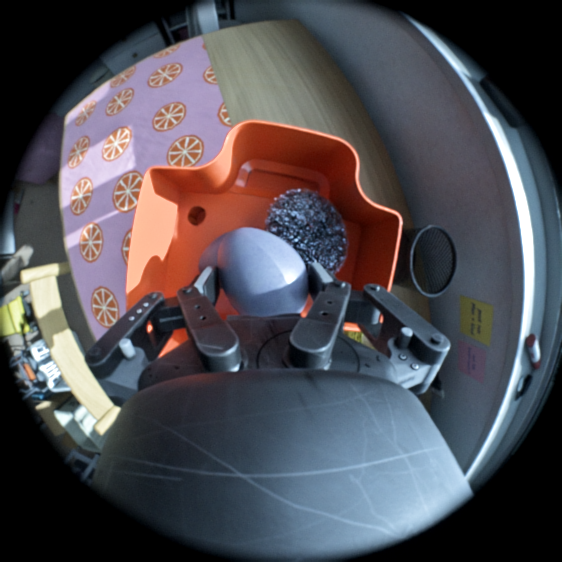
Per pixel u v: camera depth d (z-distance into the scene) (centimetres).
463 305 27.0
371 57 20.4
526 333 13.7
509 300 16.9
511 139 10.4
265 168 22.5
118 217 25.1
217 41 21.6
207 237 22.7
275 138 16.6
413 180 29.9
